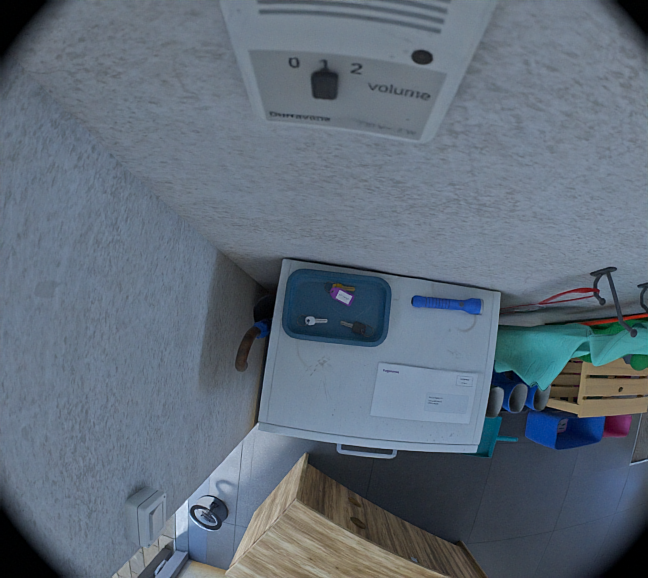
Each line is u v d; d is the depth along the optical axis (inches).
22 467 7.94
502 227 15.28
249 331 30.29
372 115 7.00
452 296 28.89
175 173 14.72
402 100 6.30
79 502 11.26
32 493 8.13
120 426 16.06
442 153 10.39
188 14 5.62
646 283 17.61
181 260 22.84
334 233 20.91
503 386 53.80
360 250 23.80
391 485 58.17
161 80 8.04
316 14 4.33
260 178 14.51
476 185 11.96
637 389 43.37
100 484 13.40
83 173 11.24
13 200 7.68
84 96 8.39
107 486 14.05
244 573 35.34
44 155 8.69
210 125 10.53
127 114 9.75
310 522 36.99
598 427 49.93
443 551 47.22
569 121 7.00
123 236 15.31
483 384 27.72
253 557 35.88
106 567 12.01
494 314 28.64
